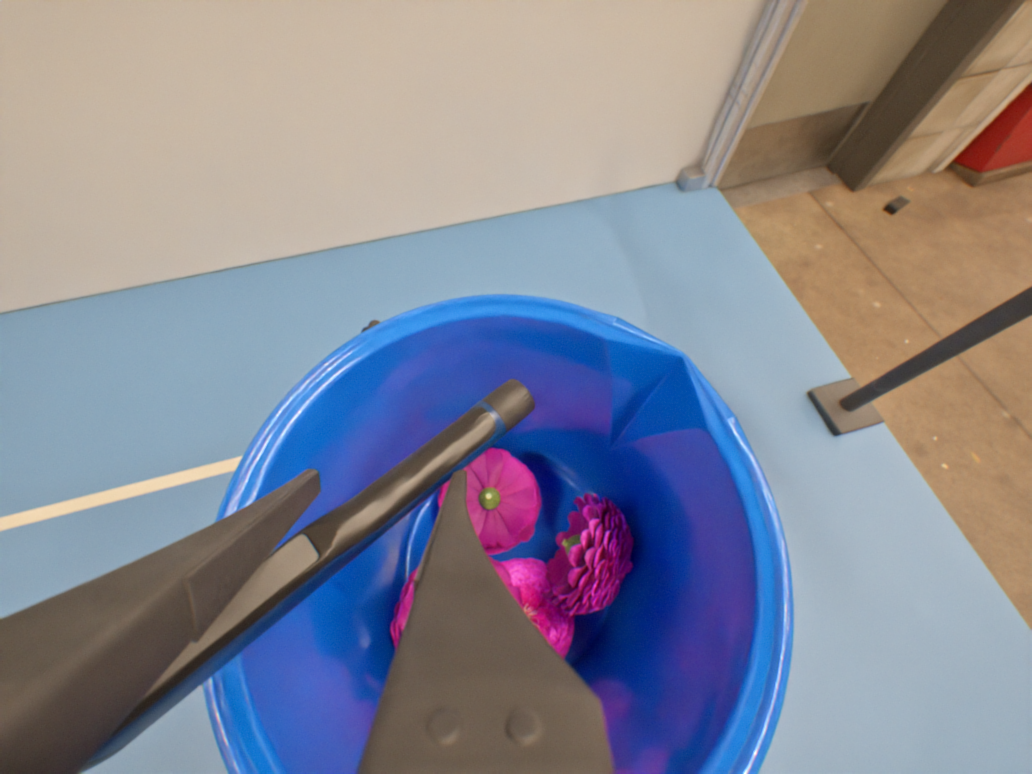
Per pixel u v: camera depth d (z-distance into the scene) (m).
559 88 0.517
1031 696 0.384
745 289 0.597
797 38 1.222
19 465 0.485
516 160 0.588
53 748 0.067
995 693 0.385
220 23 0.385
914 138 1.531
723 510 0.226
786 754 0.366
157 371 0.540
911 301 1.445
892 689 0.386
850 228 1.602
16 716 0.063
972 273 1.500
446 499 0.134
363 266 0.619
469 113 0.514
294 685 0.202
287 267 0.618
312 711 0.201
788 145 1.582
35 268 0.540
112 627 0.079
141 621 0.083
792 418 0.508
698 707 0.192
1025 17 1.209
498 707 0.063
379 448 0.320
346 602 0.292
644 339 0.250
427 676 0.068
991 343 1.367
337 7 0.397
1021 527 1.110
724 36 0.515
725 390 0.525
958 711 0.379
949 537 0.446
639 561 0.353
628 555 0.339
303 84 0.443
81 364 0.545
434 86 0.478
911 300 1.447
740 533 0.210
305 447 0.242
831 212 1.641
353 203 0.579
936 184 1.711
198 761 0.365
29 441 0.498
